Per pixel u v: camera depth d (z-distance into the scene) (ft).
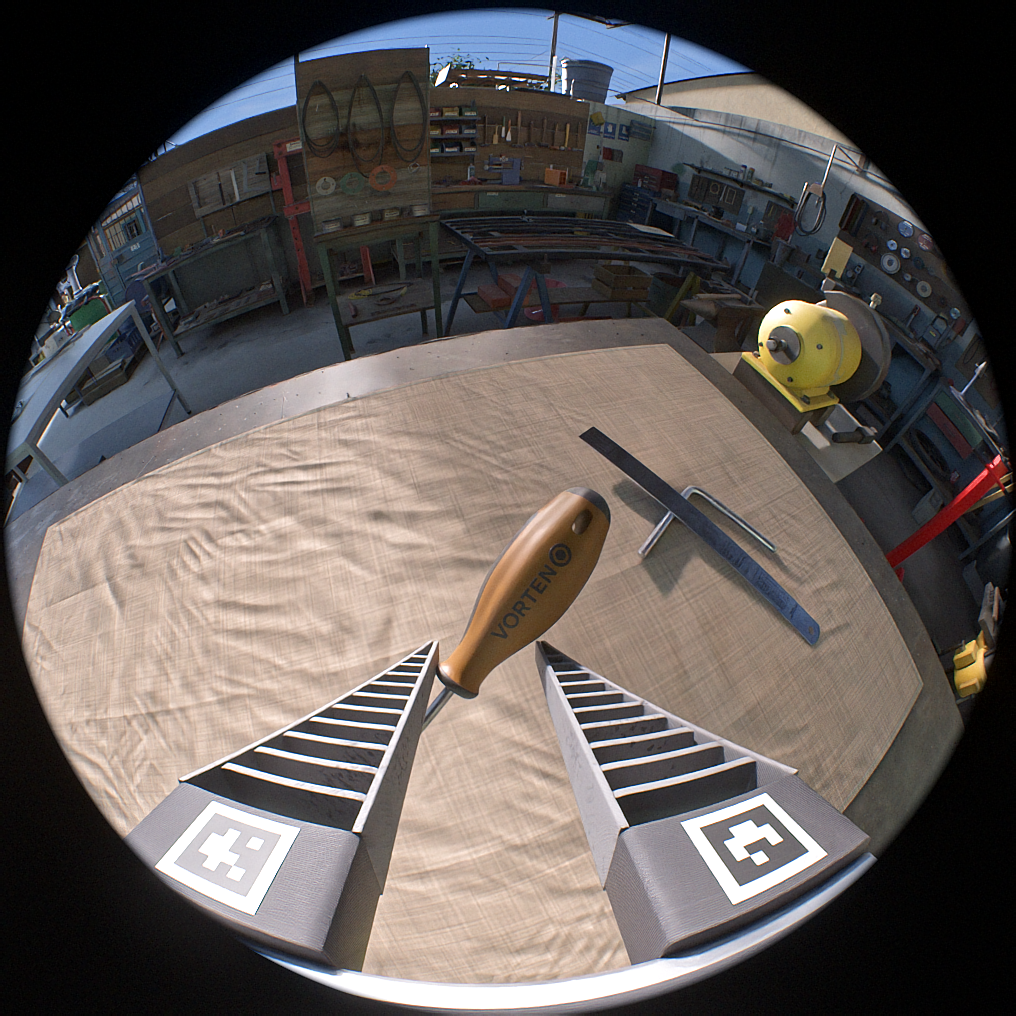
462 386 1.359
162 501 0.986
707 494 1.083
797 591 0.918
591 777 0.192
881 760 0.571
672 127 9.095
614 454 1.134
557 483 1.105
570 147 8.348
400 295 5.740
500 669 0.789
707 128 7.821
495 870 0.524
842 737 0.642
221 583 0.844
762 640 0.832
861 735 0.632
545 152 8.368
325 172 3.261
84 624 0.671
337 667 0.760
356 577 0.896
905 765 0.534
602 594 0.906
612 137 10.189
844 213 5.381
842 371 1.385
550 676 0.356
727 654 0.813
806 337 1.310
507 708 0.739
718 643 0.831
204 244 6.273
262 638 0.775
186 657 0.707
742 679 0.772
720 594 0.912
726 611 0.883
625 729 0.250
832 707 0.699
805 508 1.115
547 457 1.164
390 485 1.070
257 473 1.077
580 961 0.376
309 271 9.238
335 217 3.905
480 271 10.015
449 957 0.380
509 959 0.384
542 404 1.317
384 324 7.729
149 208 4.585
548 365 1.474
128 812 0.399
